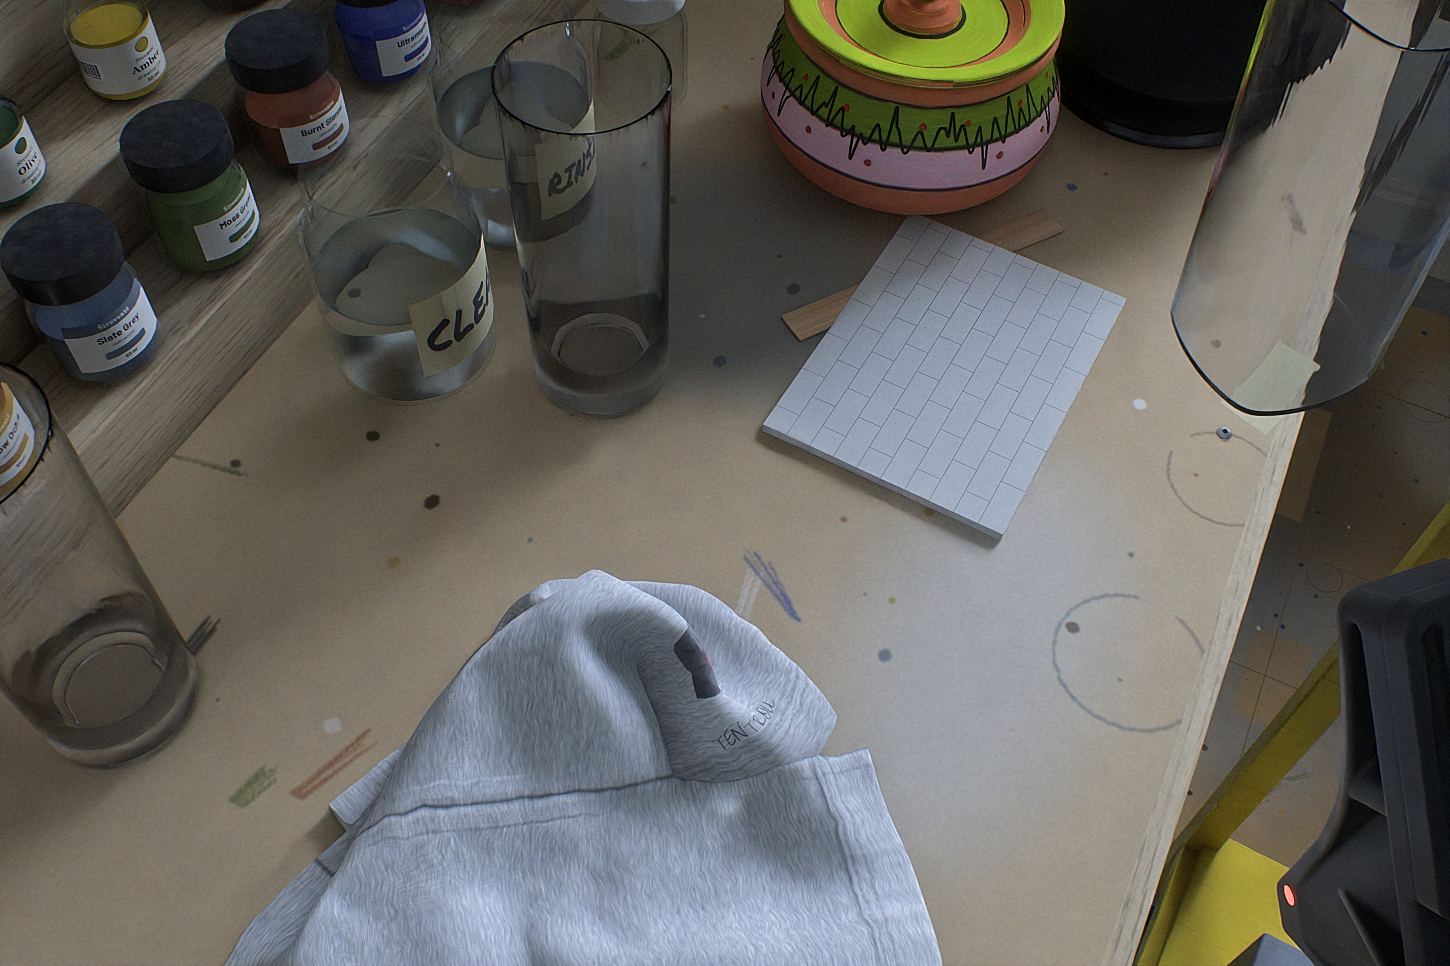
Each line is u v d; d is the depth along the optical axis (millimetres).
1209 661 527
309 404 585
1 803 478
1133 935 465
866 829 477
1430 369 1782
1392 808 205
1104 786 496
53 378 533
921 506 565
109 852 469
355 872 437
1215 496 572
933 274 635
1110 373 610
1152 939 1139
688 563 545
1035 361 606
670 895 464
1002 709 512
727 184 672
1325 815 1417
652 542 551
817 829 472
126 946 451
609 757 477
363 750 495
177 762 489
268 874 467
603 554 547
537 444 577
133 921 456
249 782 486
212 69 575
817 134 622
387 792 457
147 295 560
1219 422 595
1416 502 1656
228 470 564
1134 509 567
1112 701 516
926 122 603
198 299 559
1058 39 614
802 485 569
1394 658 195
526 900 459
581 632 473
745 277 636
